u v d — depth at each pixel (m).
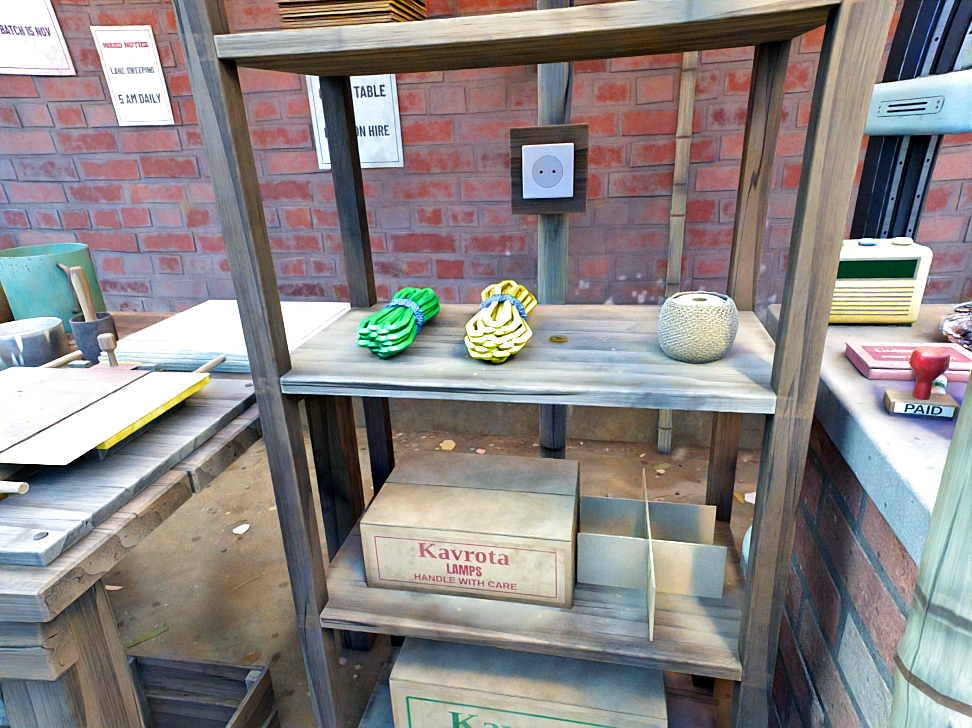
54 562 0.585
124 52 2.168
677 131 1.855
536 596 0.880
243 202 0.681
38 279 1.206
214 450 0.769
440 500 0.935
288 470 0.805
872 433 0.610
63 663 0.613
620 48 0.725
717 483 1.023
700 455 2.217
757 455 2.201
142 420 0.742
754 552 0.723
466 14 1.916
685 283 2.072
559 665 0.960
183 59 2.140
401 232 2.206
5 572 0.578
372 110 2.068
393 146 2.097
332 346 0.860
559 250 1.127
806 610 0.850
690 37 0.659
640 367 0.734
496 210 2.108
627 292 2.120
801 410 0.642
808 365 0.624
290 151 2.181
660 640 0.822
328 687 0.937
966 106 0.950
